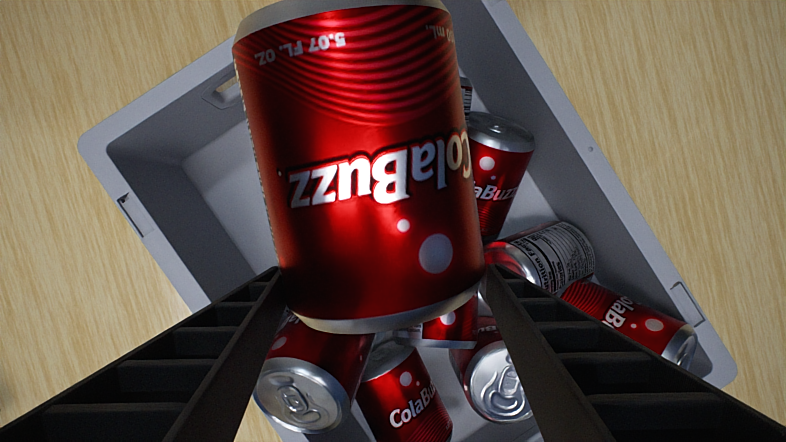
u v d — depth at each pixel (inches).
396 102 4.70
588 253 15.54
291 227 5.12
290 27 4.53
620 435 3.36
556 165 14.94
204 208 16.60
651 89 17.95
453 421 17.89
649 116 17.98
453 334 13.53
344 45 4.51
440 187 5.04
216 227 16.54
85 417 3.20
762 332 18.49
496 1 12.96
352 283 4.95
